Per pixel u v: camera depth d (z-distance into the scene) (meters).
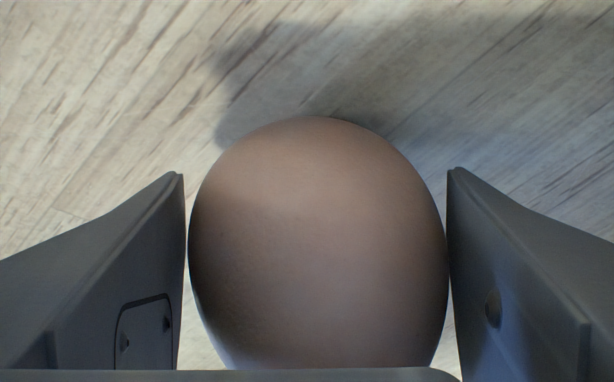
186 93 0.160
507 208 0.127
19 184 0.181
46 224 0.193
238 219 0.139
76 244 0.114
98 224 0.122
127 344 0.112
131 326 0.117
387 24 0.146
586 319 0.089
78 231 0.119
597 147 0.171
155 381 0.076
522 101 0.161
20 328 0.087
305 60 0.153
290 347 0.131
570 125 0.166
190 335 0.234
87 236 0.117
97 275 0.104
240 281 0.135
